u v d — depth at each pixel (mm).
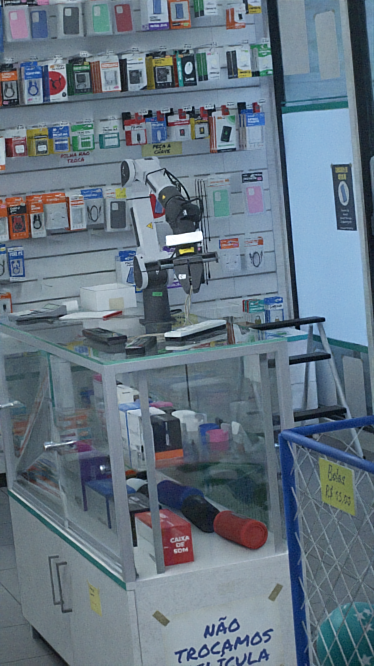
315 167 7390
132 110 7473
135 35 7443
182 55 7320
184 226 4051
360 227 6947
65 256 7431
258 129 7531
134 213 4296
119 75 7222
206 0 7331
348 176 7066
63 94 7159
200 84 7571
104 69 7196
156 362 3693
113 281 7519
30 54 7287
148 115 7487
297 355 7035
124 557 3711
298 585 2672
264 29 7655
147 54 7397
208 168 7623
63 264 7431
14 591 5429
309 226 7545
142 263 4270
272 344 3784
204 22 7549
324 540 5732
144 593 3735
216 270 7684
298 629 2683
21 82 7151
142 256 4279
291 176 7668
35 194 7356
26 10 7073
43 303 7416
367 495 6338
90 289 4829
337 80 7976
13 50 7259
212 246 7666
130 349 3725
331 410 6913
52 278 7433
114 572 3818
